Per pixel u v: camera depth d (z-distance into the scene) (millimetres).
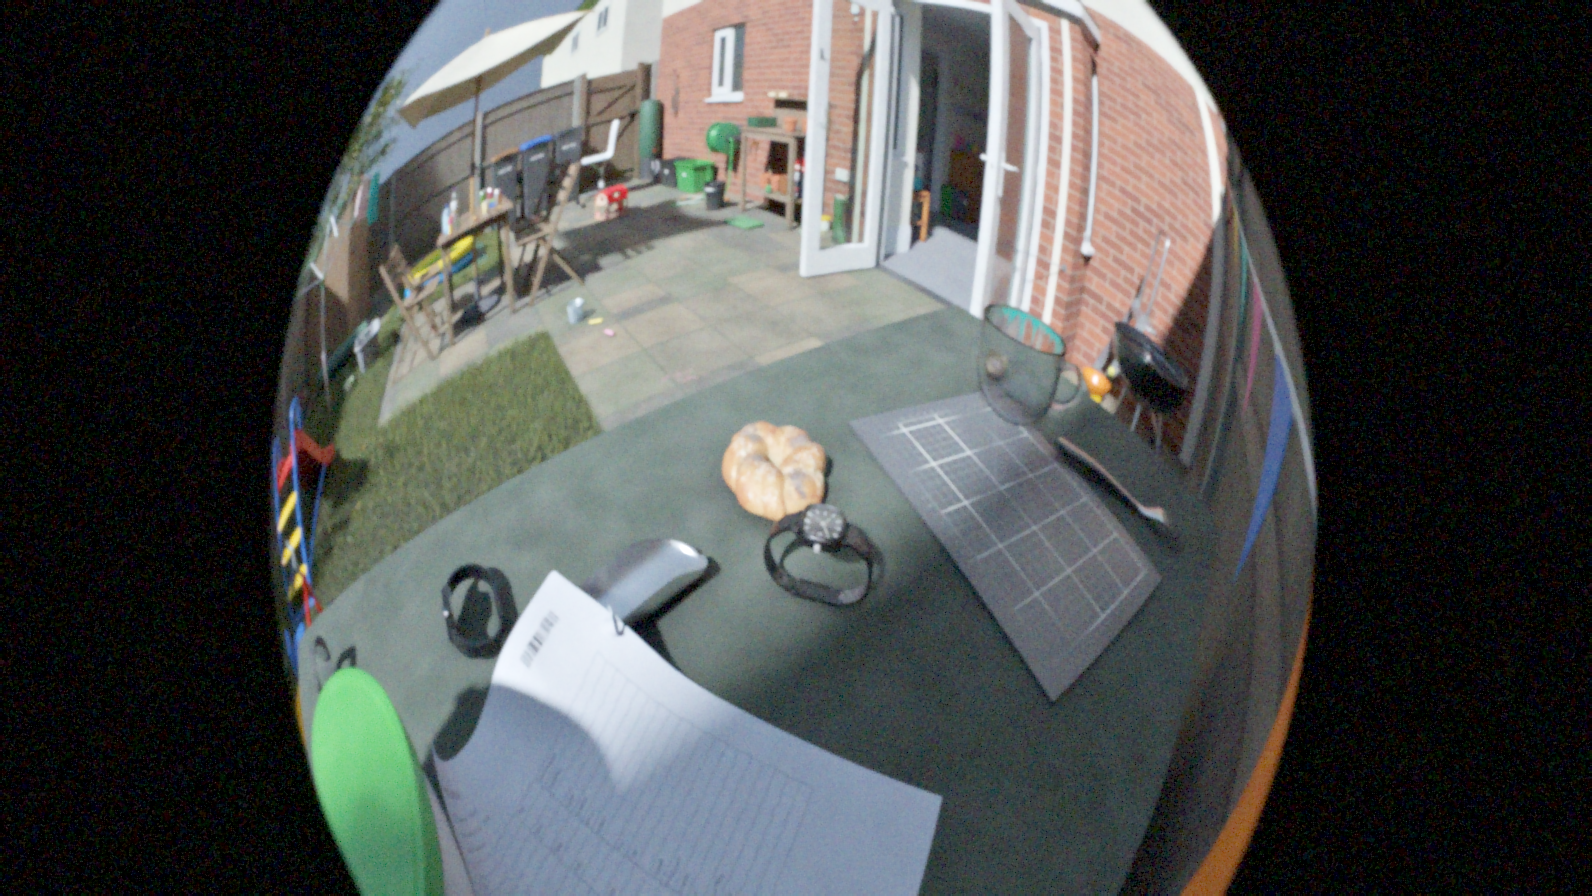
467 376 2449
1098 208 2511
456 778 217
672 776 260
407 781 124
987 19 3291
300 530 1043
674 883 217
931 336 682
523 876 197
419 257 5080
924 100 7034
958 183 5975
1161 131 1679
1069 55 1833
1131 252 2401
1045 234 2630
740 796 257
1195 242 1831
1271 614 202
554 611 291
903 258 4276
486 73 2311
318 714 106
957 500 435
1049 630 339
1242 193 464
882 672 318
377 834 95
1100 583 372
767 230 4590
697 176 5860
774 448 436
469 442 2084
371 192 1893
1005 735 285
